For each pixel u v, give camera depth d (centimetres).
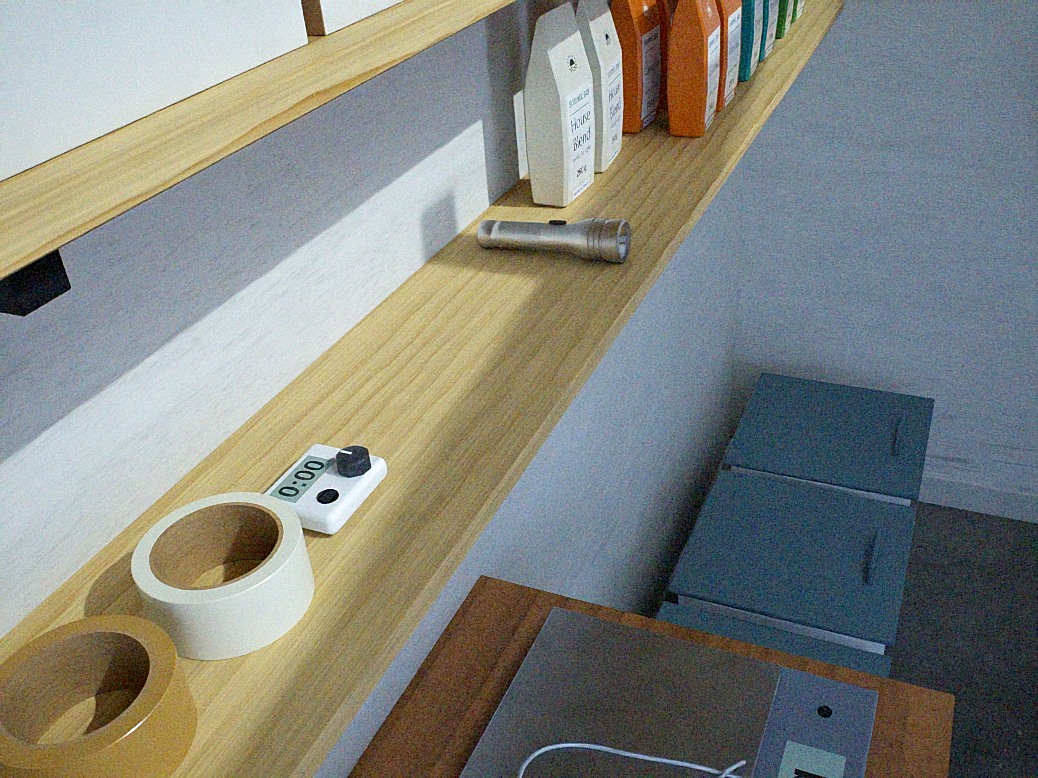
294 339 88.0
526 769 101.9
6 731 51.2
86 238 65.2
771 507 211.6
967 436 264.0
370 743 113.4
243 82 43.5
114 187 35.8
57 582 67.5
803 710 106.1
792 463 223.8
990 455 264.1
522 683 111.4
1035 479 262.5
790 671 110.6
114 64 38.0
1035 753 208.5
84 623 57.5
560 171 114.7
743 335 275.4
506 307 97.2
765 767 100.5
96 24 37.0
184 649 60.7
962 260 240.7
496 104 117.3
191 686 59.2
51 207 33.4
